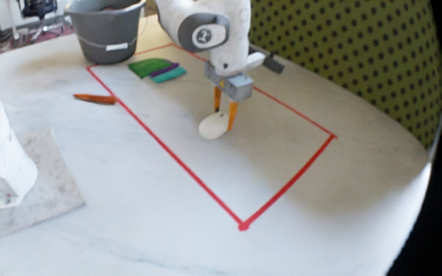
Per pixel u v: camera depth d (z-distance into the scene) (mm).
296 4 835
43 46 1323
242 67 524
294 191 449
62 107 812
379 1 502
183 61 1020
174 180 530
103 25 915
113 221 458
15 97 892
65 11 949
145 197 500
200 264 362
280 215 410
